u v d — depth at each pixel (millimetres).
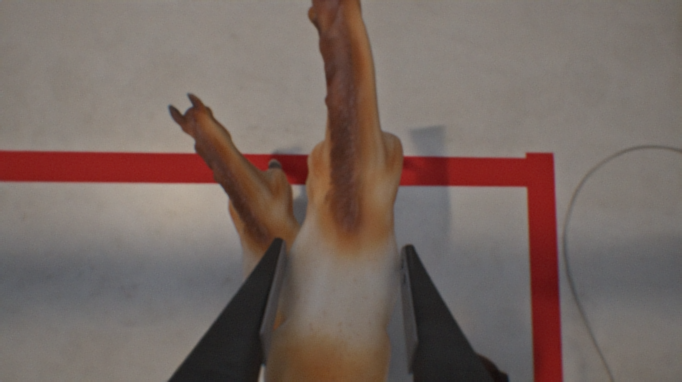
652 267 405
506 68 413
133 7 393
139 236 374
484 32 415
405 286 161
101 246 371
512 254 396
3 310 360
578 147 411
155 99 386
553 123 411
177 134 385
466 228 395
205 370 123
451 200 397
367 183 162
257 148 389
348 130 149
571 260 400
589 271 400
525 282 395
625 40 425
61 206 372
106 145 379
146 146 382
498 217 399
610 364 393
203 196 381
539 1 422
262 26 400
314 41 402
